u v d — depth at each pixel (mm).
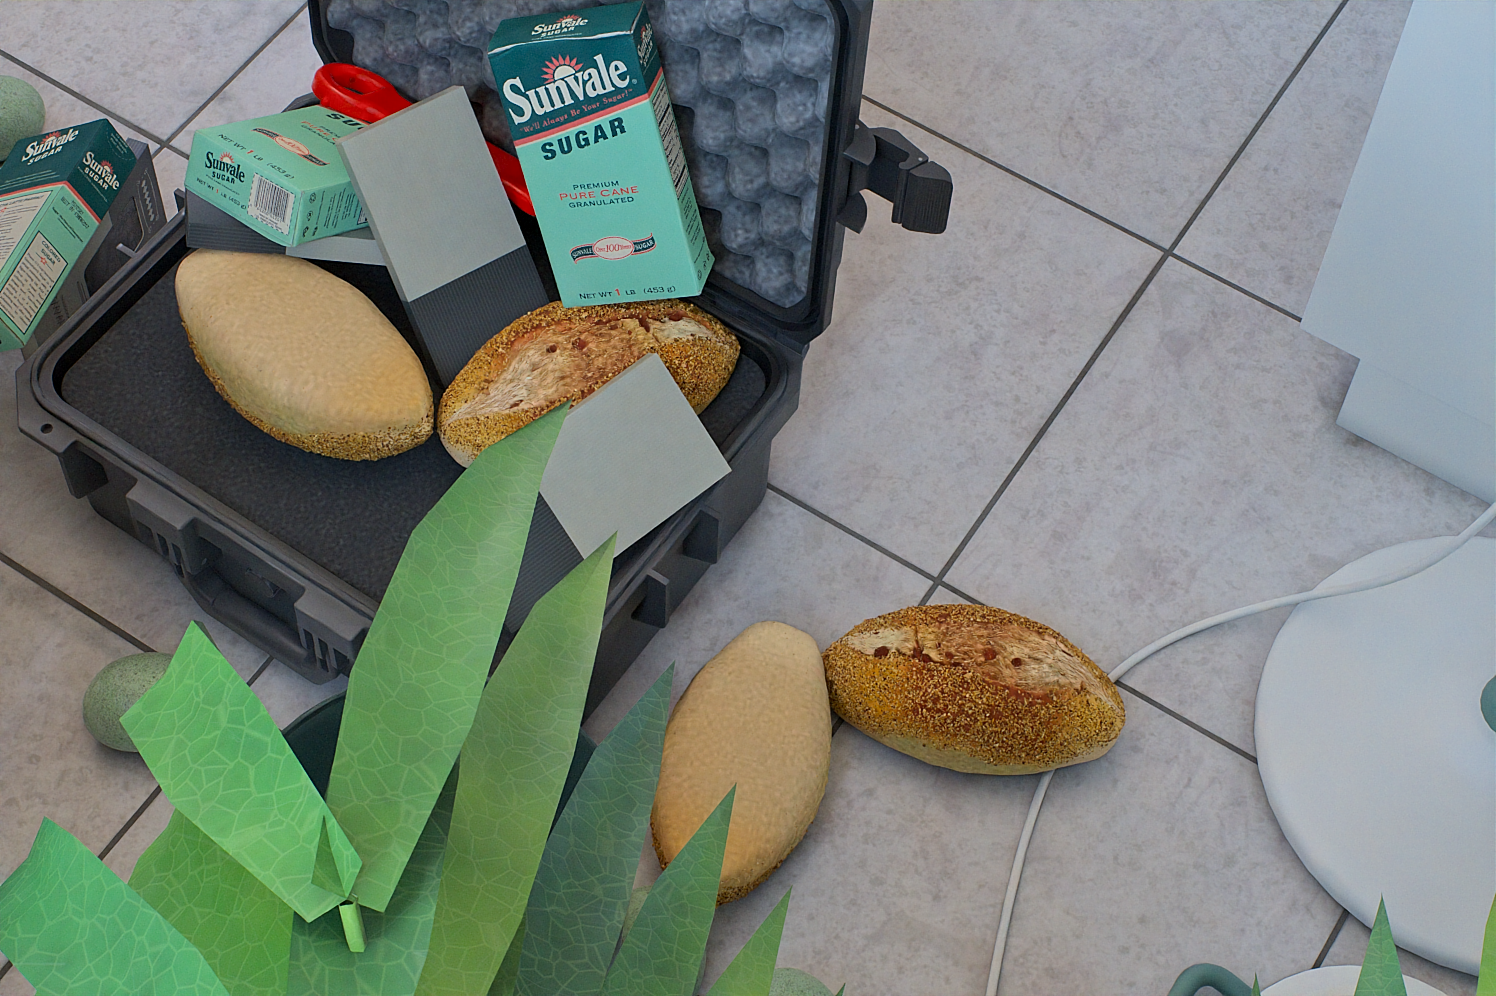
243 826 522
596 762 706
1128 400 1789
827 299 1583
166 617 1673
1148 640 1687
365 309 1574
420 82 1690
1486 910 1561
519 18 1503
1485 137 1511
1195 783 1632
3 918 547
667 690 756
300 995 493
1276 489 1754
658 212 1521
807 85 1485
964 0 1986
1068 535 1729
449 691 552
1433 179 1559
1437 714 1612
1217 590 1709
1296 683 1644
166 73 1921
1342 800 1597
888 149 1491
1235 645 1687
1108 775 1633
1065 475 1754
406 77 1713
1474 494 1754
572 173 1515
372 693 540
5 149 1838
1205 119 1929
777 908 829
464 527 605
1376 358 1705
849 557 1714
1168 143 1915
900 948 1566
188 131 1892
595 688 1618
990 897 1586
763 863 1523
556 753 624
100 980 515
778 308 1627
